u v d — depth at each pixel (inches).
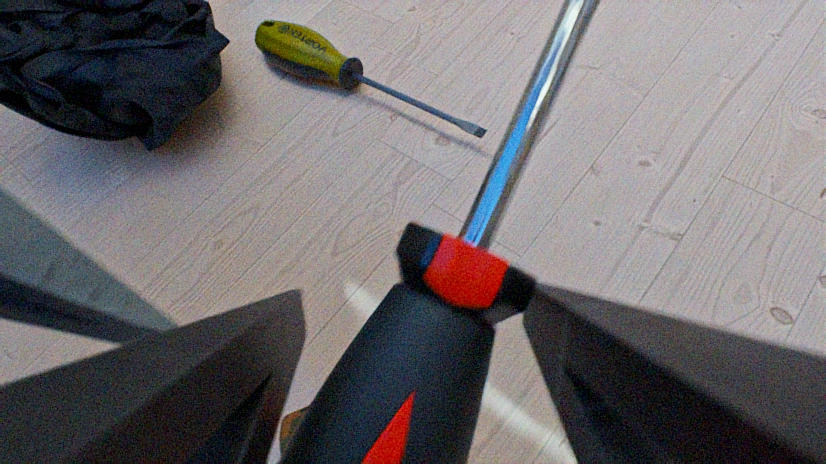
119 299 3.57
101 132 14.55
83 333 4.12
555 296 3.38
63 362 13.64
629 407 2.47
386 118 16.15
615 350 2.57
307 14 19.18
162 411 2.09
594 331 2.79
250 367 2.97
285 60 16.66
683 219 13.10
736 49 15.50
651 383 2.26
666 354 2.27
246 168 15.98
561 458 10.88
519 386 11.70
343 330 12.96
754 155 13.69
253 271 14.16
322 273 13.82
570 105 15.37
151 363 2.36
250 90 17.64
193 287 14.19
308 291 13.62
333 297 13.44
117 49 14.51
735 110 14.46
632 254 12.84
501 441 11.20
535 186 14.19
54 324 4.11
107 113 14.36
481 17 17.76
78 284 3.52
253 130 16.72
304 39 16.38
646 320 2.76
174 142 16.97
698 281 12.28
